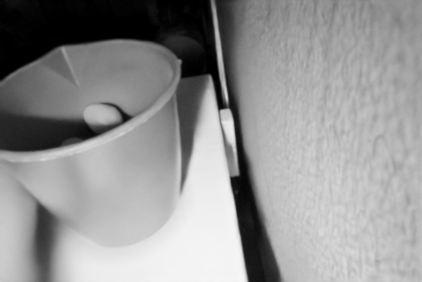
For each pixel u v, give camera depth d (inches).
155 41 93.60
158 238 23.25
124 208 19.24
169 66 20.83
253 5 25.47
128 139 16.38
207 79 39.38
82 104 25.68
